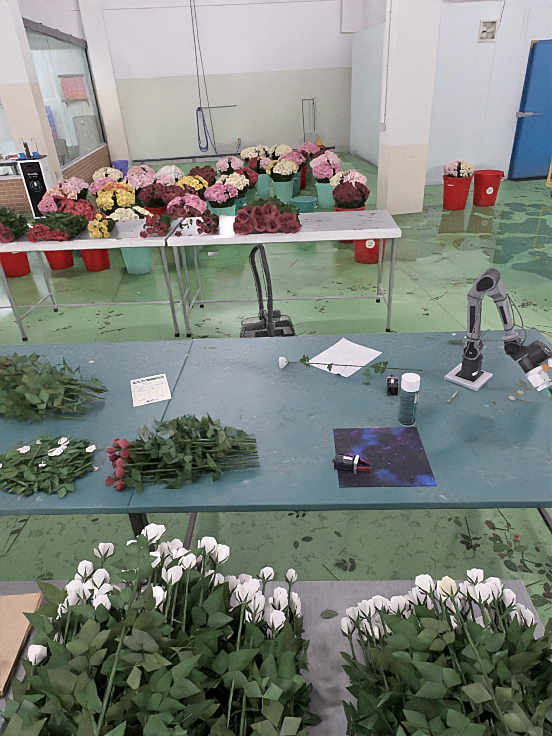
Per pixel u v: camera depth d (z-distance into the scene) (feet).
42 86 41.349
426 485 4.857
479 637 2.821
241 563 7.214
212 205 22.299
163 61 41.606
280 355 7.330
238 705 2.744
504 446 5.318
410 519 7.772
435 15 20.864
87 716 2.335
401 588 3.837
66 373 6.480
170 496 4.912
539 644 2.882
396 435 5.553
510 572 6.875
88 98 41.632
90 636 2.695
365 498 4.759
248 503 4.777
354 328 13.785
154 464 5.238
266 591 3.871
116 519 8.075
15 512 4.897
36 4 38.756
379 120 36.708
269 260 19.430
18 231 13.557
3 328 14.962
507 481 4.866
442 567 6.994
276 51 42.298
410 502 4.691
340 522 7.787
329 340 7.674
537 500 4.637
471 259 18.336
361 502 4.718
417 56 21.514
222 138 45.034
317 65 43.198
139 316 15.255
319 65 43.217
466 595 3.236
